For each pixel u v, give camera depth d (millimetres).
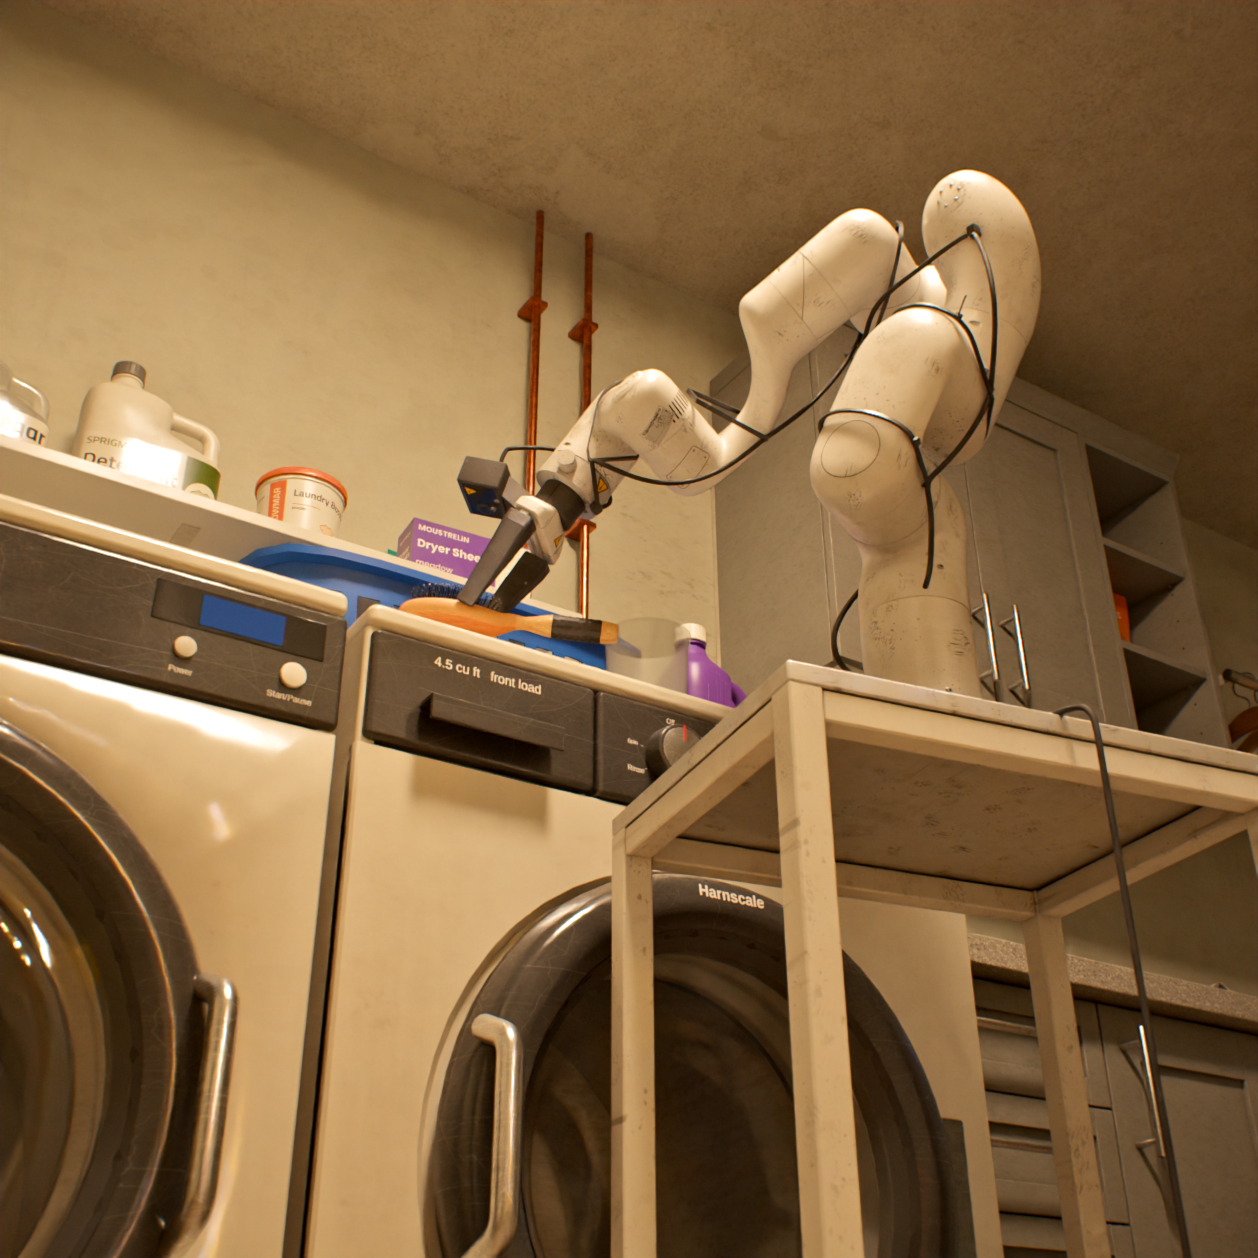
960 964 1532
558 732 1330
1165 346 3266
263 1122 1075
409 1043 1162
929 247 1415
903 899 1321
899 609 1245
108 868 1040
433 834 1251
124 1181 966
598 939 1239
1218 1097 2122
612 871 1234
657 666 2626
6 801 1029
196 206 2482
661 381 1487
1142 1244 1907
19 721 1097
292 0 2477
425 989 1188
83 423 2033
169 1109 994
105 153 2423
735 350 3118
